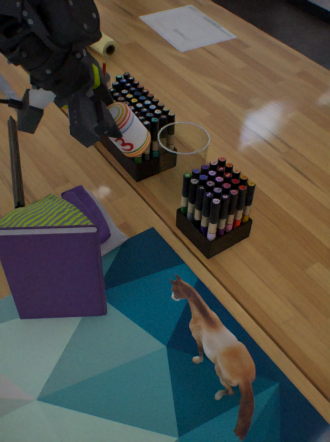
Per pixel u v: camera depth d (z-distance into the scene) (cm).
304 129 128.6
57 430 74.6
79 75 62.2
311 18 395.1
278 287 94.2
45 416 76.0
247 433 75.1
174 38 160.4
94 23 56.0
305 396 79.5
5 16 57.2
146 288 93.0
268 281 95.1
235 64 150.3
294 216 107.1
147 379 80.7
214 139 124.7
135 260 97.4
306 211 108.2
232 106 134.9
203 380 80.8
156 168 113.7
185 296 75.1
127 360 82.9
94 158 118.5
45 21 53.9
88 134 60.4
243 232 100.1
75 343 84.7
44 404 77.3
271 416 77.0
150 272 95.5
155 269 96.1
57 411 76.6
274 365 82.9
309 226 105.2
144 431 74.9
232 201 91.4
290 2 411.8
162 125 107.0
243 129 127.9
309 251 100.4
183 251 99.6
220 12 174.8
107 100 71.8
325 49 360.4
